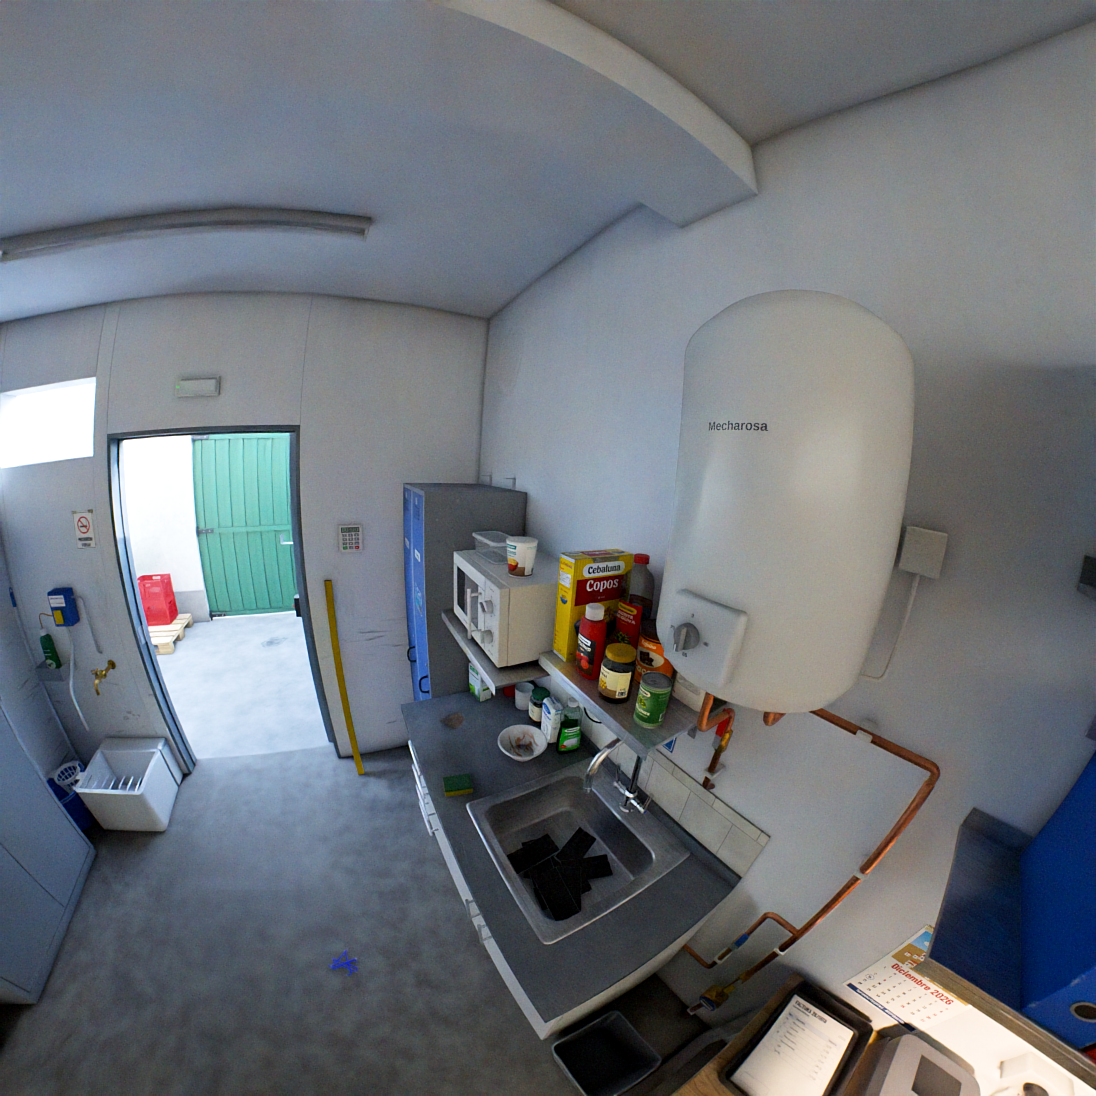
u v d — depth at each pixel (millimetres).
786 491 333
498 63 276
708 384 397
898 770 400
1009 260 177
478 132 559
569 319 1207
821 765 535
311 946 777
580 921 594
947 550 369
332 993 605
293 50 159
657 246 811
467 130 549
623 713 720
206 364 1193
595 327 1084
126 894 520
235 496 3311
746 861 639
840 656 339
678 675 772
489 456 1926
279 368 1398
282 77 202
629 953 505
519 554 1020
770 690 366
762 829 626
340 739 1940
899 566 419
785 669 355
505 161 675
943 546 356
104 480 999
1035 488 234
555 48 247
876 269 384
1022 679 241
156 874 713
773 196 500
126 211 385
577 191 798
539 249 1146
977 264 227
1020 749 218
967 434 323
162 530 2836
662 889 674
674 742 882
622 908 628
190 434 1277
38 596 790
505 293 1545
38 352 577
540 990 419
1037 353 191
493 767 1111
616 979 442
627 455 1011
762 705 383
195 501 3054
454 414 1926
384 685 2039
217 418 1292
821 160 376
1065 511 193
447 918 1088
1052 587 213
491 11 180
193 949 499
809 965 402
